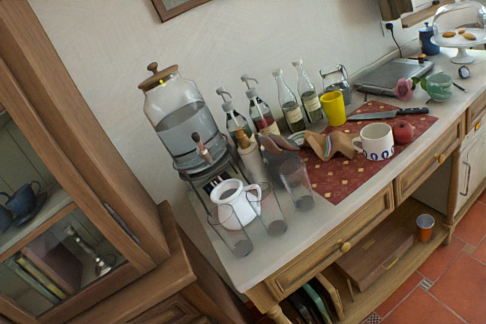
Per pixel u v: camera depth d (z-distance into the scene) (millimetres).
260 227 709
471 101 769
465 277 1038
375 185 659
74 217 851
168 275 662
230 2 844
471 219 1252
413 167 726
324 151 863
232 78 951
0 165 677
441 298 1027
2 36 378
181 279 637
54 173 498
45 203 637
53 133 489
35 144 461
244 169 974
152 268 683
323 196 706
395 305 1119
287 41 983
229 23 872
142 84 639
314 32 1014
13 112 419
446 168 1054
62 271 697
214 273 1117
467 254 1119
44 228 525
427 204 1296
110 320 595
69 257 783
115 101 812
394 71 1064
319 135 931
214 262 1216
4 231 624
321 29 1022
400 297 1139
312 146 825
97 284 628
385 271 1142
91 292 628
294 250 609
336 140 838
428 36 1084
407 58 1147
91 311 643
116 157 785
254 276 590
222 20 858
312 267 690
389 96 983
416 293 1113
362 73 1148
